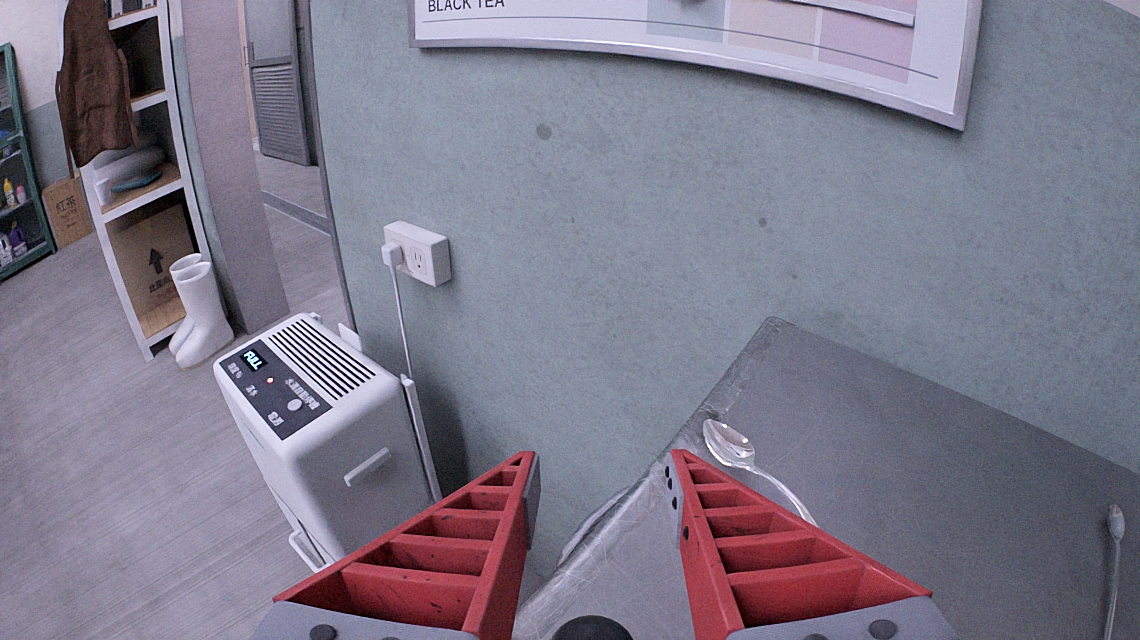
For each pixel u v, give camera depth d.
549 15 0.479
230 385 0.757
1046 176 0.283
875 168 0.379
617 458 0.750
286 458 0.653
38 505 0.981
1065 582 0.203
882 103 0.337
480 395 0.898
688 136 0.473
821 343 0.425
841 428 0.340
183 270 1.607
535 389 0.793
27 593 0.726
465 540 0.097
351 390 0.759
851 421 0.345
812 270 0.457
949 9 0.269
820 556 0.091
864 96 0.344
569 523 0.921
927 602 0.065
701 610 0.089
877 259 0.412
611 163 0.539
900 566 0.242
